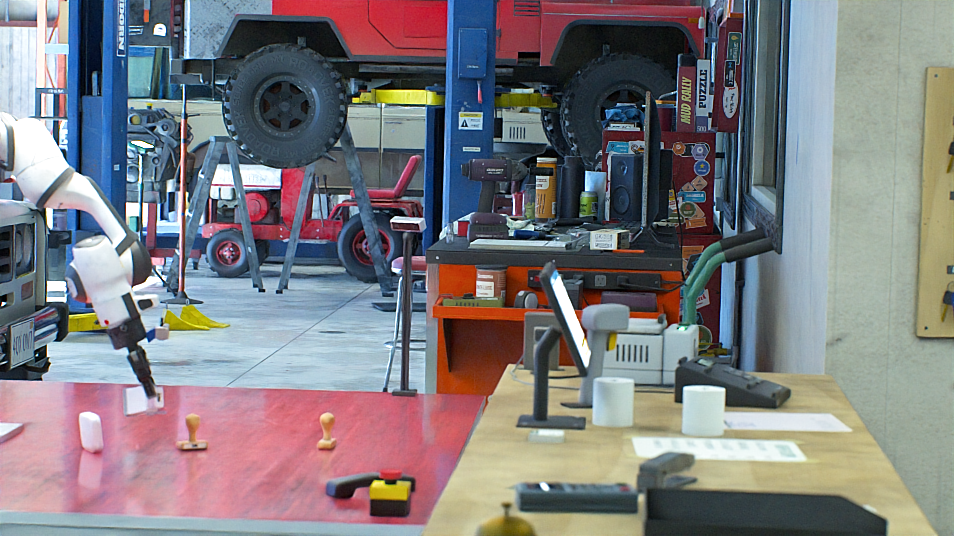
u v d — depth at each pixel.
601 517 3.220
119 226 4.847
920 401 5.157
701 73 9.351
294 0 15.279
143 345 13.597
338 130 15.288
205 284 17.880
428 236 17.717
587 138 15.404
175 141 18.585
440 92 14.831
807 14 6.061
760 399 4.394
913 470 5.169
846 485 3.539
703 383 4.422
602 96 15.434
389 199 18.619
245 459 4.804
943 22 5.092
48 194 4.804
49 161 4.815
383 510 4.200
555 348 4.905
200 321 14.694
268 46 15.318
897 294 5.143
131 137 18.596
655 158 7.125
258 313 15.691
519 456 3.743
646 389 4.640
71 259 14.391
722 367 4.560
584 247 7.105
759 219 7.866
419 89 15.838
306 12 15.290
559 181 12.088
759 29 9.059
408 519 4.177
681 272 7.014
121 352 13.215
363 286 18.054
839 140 5.127
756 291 8.286
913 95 5.108
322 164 20.053
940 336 5.127
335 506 4.289
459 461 3.679
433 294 6.827
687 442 3.938
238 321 15.123
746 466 3.699
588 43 15.750
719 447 3.890
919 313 5.126
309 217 18.893
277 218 18.909
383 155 20.010
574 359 3.984
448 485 3.450
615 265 6.778
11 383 5.920
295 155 15.286
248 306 16.174
